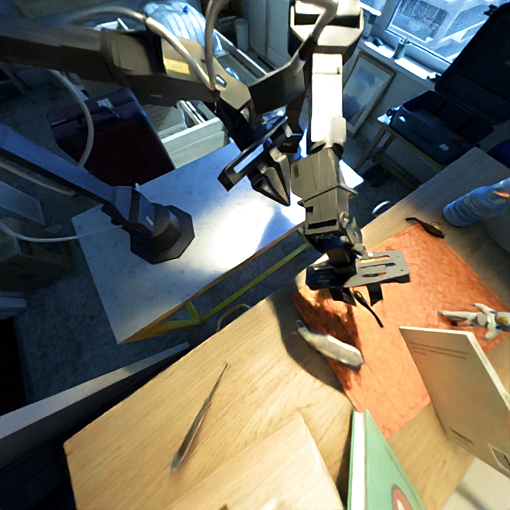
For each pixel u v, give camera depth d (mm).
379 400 323
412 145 1121
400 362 346
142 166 922
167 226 466
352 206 1490
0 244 956
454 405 284
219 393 324
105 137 743
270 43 2180
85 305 1152
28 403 959
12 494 725
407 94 1385
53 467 856
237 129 236
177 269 505
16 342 1065
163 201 590
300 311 377
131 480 280
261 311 379
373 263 250
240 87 211
